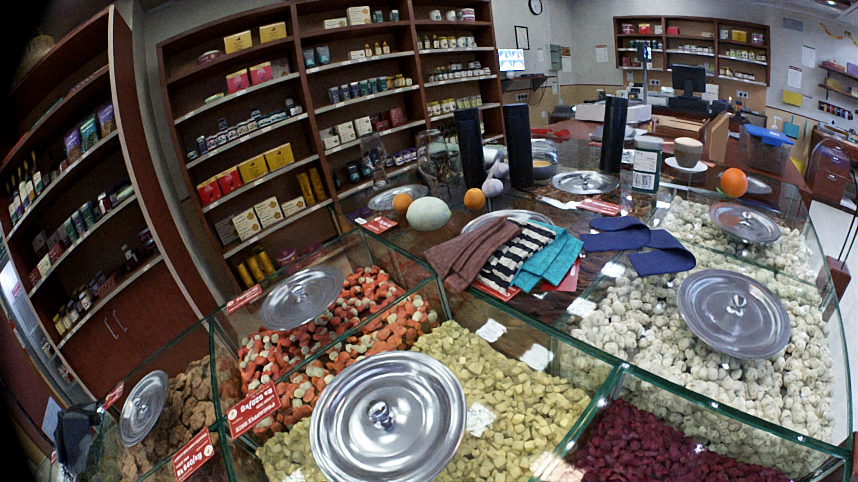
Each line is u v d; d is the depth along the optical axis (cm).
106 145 49.0
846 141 200.4
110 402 18.6
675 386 27.2
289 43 152.0
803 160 280.3
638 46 138.3
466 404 29.0
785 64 236.9
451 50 254.1
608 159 80.9
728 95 323.3
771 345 27.6
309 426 26.1
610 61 422.5
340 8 180.5
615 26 361.9
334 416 28.5
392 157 282.3
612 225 56.9
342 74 213.5
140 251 96.8
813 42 186.1
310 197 210.0
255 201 192.1
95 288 58.0
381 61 222.8
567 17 412.6
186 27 91.8
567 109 437.1
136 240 93.1
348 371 33.3
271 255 214.8
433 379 32.3
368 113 246.8
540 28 376.3
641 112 155.1
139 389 24.7
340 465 22.8
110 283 64.0
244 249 193.6
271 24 134.6
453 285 46.1
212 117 141.7
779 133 82.5
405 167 263.7
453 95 311.2
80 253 52.6
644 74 151.5
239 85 137.6
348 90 203.7
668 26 327.5
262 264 191.9
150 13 57.1
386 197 89.5
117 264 81.5
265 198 198.5
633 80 414.0
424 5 238.8
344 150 241.8
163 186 108.1
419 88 246.8
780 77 252.5
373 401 27.6
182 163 117.7
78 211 39.6
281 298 49.3
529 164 76.2
